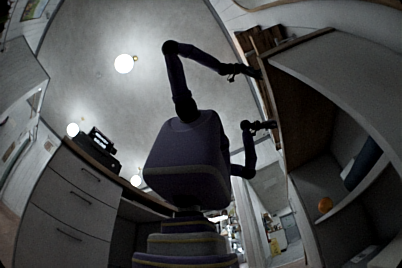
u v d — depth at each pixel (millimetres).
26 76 785
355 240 239
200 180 449
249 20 897
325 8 223
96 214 533
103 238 482
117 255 790
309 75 209
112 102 2397
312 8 282
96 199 592
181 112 664
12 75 516
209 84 2346
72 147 570
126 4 1328
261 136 3229
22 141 1521
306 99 445
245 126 757
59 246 244
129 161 3558
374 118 83
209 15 1602
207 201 557
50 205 322
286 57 300
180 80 606
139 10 1440
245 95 2512
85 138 689
